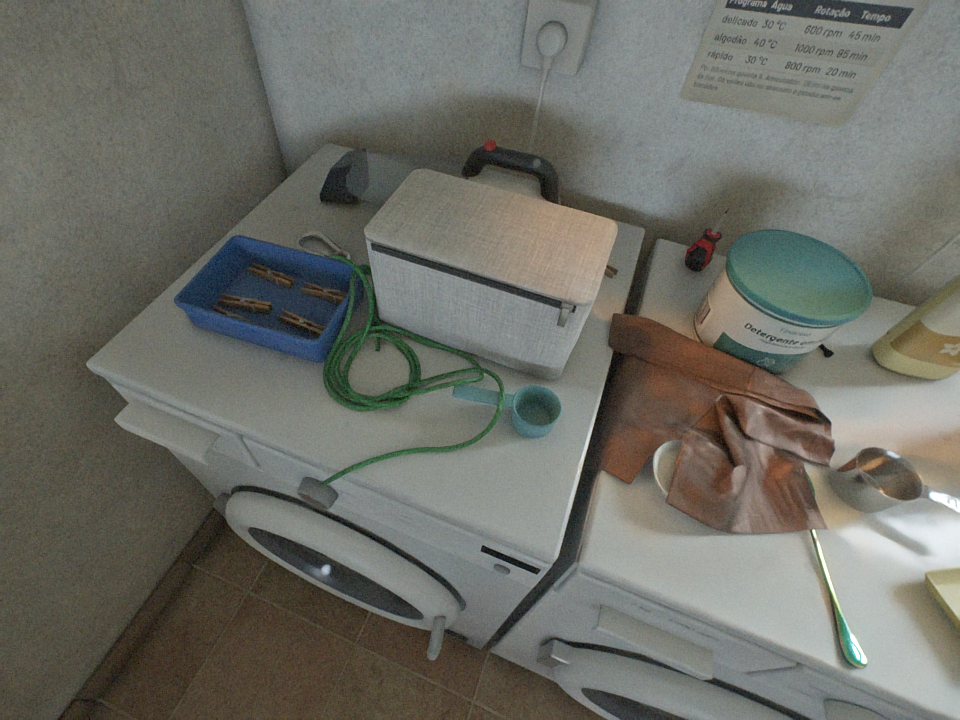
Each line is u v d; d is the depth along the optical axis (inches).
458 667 45.15
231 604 47.39
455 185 22.91
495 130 32.61
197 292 24.41
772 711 22.74
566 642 31.55
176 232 33.76
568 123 30.46
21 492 29.62
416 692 43.87
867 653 17.42
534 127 29.17
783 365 23.51
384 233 20.63
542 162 24.56
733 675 22.14
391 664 45.05
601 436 22.78
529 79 29.38
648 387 23.64
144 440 37.55
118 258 30.29
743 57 24.77
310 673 44.36
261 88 36.67
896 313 27.57
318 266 25.83
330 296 25.69
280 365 23.58
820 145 26.42
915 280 29.86
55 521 32.56
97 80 25.83
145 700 42.75
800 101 25.27
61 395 29.83
